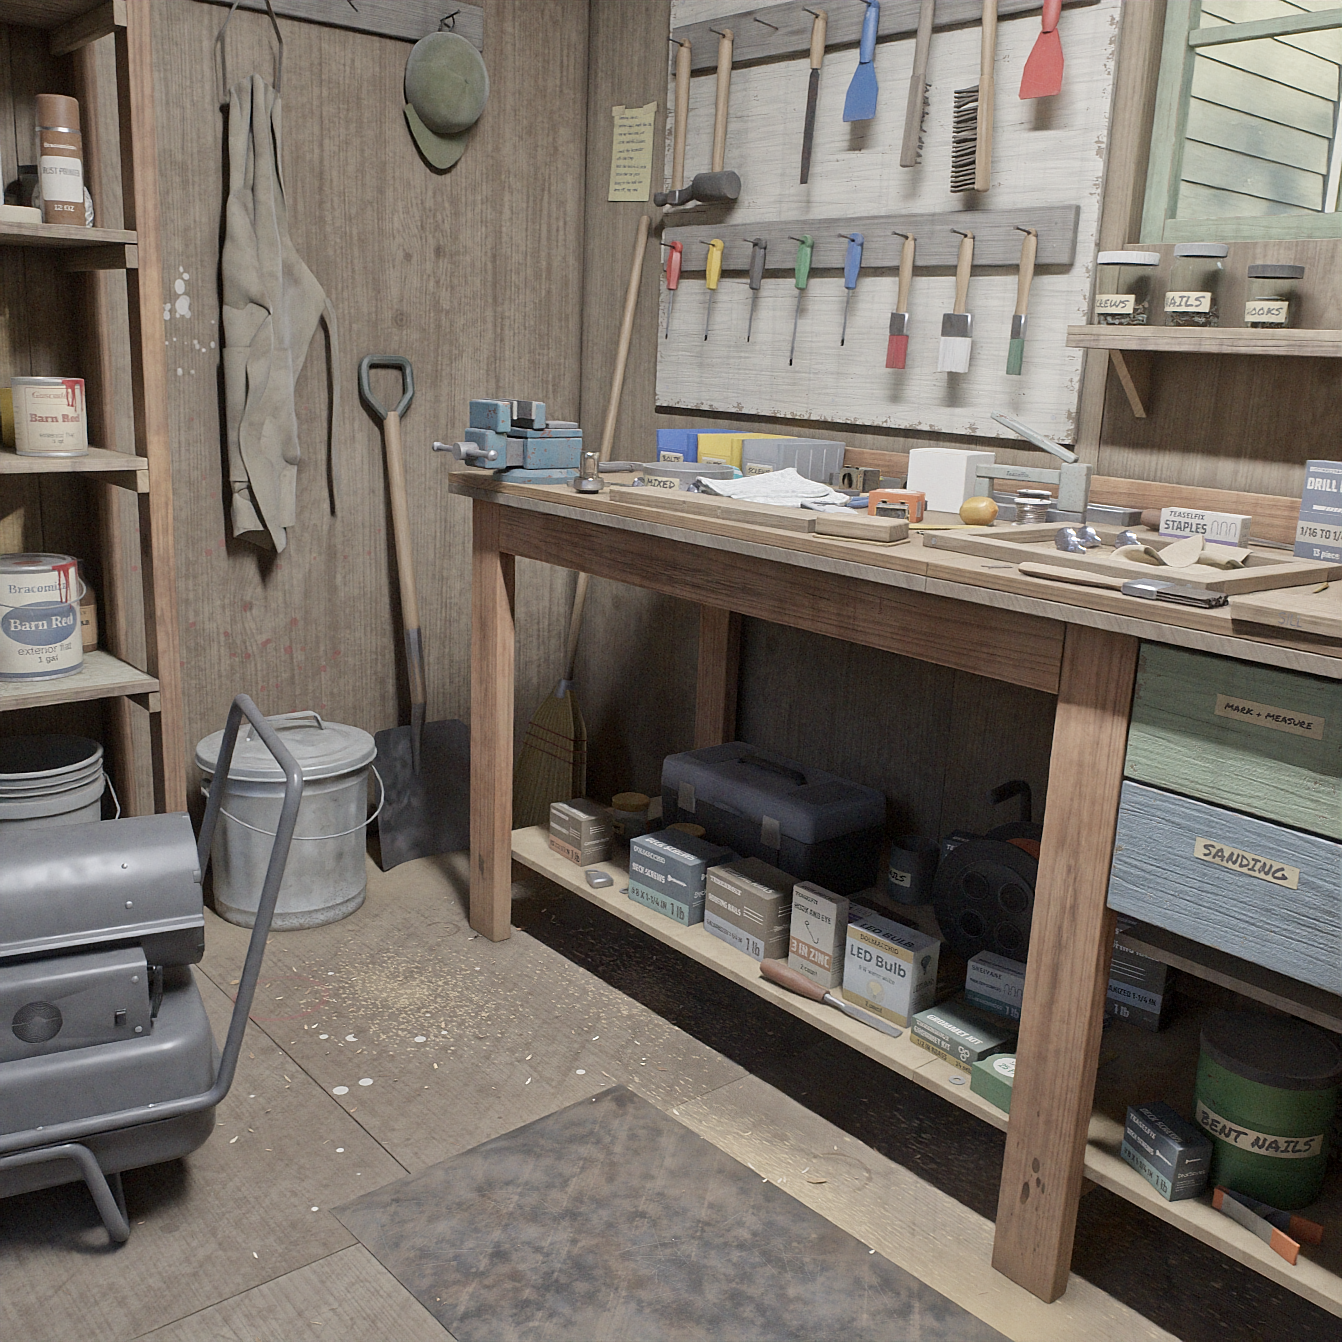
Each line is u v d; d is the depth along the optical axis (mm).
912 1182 1846
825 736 2670
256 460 2582
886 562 1632
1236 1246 1458
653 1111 1985
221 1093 1635
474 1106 1984
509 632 2396
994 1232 1747
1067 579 1463
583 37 2950
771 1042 2206
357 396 2783
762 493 2007
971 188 2162
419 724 2870
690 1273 1637
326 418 2749
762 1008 2320
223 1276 1602
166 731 2319
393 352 2815
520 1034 2197
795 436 2630
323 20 2551
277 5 2487
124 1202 1701
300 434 2720
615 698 3191
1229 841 1363
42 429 2134
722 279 2709
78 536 2480
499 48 2824
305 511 2763
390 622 2948
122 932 1628
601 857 2465
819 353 2533
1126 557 1631
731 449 2486
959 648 1596
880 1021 1908
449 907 2675
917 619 1639
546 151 2951
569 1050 2154
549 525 2214
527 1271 1627
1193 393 1990
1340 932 1286
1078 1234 1749
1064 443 2152
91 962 1598
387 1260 1640
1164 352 2018
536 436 2248
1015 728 2314
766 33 2507
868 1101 2043
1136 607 1381
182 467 2578
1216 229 1977
